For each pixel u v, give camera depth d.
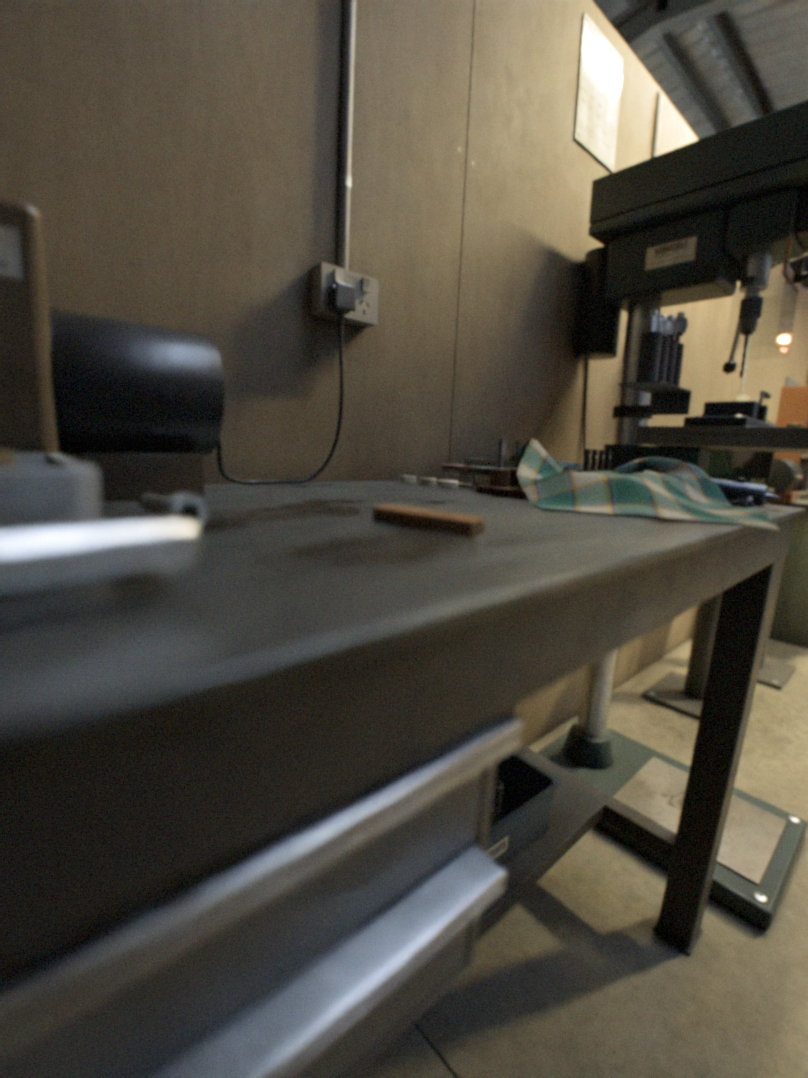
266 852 0.188
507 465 0.950
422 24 0.830
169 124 0.610
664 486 0.644
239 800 0.166
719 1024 0.761
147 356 0.477
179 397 0.499
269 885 0.186
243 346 0.726
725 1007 0.787
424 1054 0.716
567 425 1.360
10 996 0.131
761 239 0.934
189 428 0.521
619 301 1.182
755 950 0.887
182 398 0.501
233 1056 0.206
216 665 0.144
